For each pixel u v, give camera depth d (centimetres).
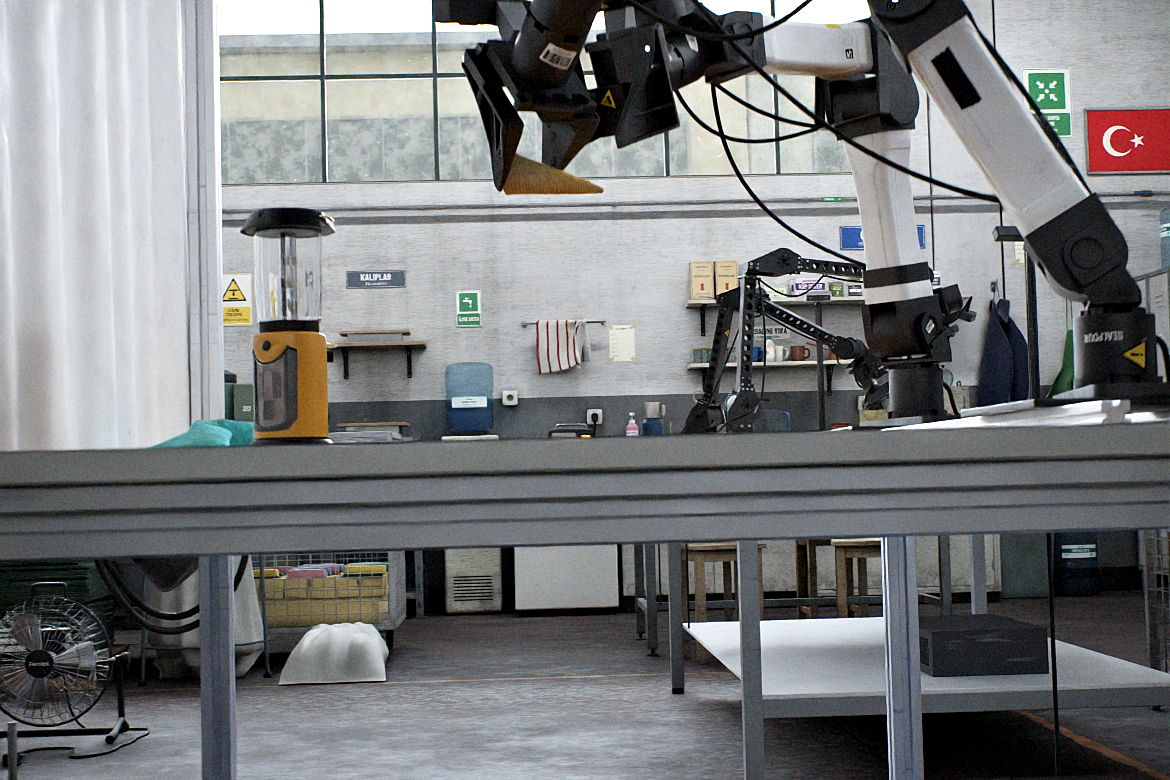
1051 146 131.9
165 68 222.7
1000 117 132.5
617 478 90.9
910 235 193.2
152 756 460.4
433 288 956.5
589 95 149.2
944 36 133.2
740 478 91.2
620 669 638.0
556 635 782.2
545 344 947.5
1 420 145.8
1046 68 977.4
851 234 967.6
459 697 568.3
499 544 90.4
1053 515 91.9
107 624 662.0
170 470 88.8
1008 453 90.9
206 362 231.3
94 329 180.6
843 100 192.9
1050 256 130.2
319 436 163.8
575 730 487.4
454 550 913.7
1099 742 442.4
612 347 958.8
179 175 228.2
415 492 90.3
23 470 88.4
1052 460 92.1
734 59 174.1
